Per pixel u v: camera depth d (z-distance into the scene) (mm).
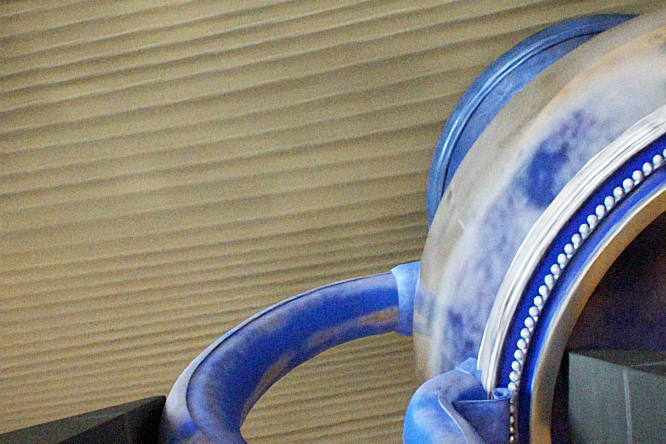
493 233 173
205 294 234
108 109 218
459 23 225
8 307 228
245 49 219
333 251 236
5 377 232
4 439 141
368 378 247
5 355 231
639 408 139
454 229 179
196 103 221
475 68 228
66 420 154
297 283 237
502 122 180
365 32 222
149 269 230
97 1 212
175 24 215
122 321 233
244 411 175
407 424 165
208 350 176
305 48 221
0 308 227
